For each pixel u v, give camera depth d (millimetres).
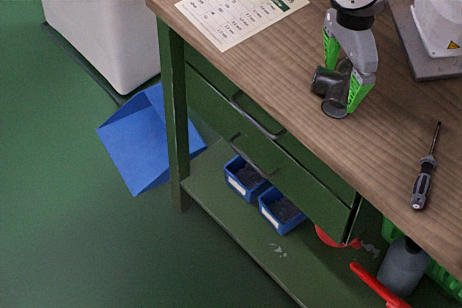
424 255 1643
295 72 1299
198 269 1981
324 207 1427
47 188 2109
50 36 2412
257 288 1954
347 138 1224
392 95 1275
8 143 2191
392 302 1689
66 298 1929
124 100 2287
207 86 1523
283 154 1433
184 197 2011
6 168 2143
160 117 2249
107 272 1971
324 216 1450
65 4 2187
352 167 1193
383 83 1289
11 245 2009
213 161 1968
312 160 1356
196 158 1972
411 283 1691
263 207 1832
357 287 1779
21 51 2387
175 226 2050
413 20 1355
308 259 1817
